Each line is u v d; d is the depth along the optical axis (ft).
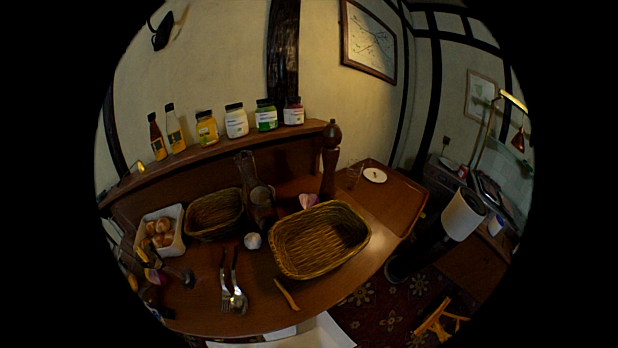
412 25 1.677
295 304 0.487
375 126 2.622
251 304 0.432
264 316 0.368
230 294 0.447
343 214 1.103
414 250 1.739
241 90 1.042
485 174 1.396
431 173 2.575
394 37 1.606
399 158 4.743
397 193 2.021
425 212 2.855
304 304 0.499
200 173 1.011
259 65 1.003
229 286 0.510
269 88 1.172
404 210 1.655
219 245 0.814
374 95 2.162
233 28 0.589
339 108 1.856
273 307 0.450
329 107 1.751
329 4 0.803
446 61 1.565
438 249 1.142
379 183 2.308
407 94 2.933
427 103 3.011
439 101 2.545
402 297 1.528
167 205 0.793
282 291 0.566
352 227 1.002
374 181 2.304
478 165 1.674
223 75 0.849
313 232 1.051
